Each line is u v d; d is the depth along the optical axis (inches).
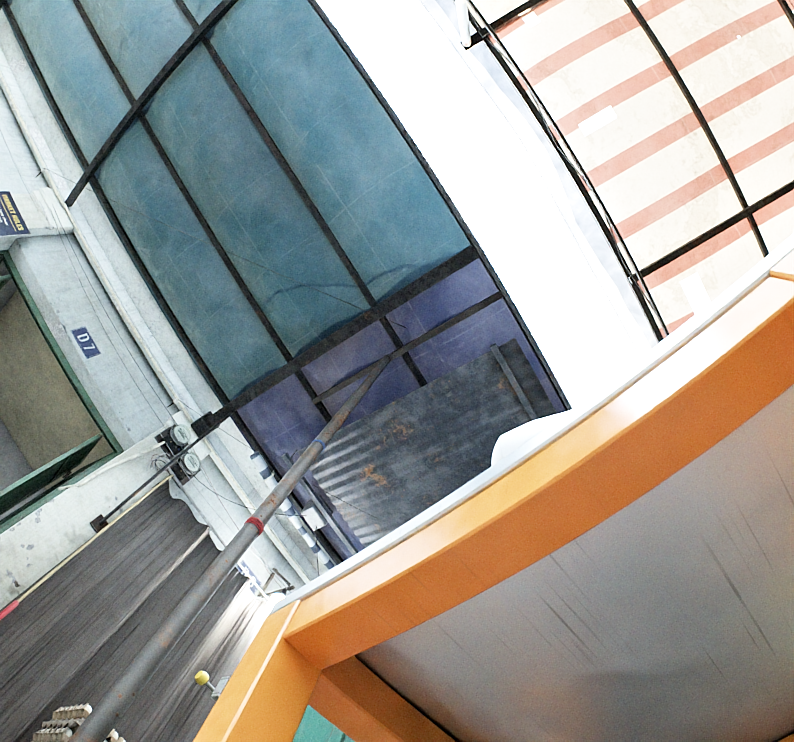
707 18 76.86
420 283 102.64
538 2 82.64
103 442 154.26
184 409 136.00
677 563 9.62
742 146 84.05
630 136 88.12
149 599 95.83
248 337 124.59
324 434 70.20
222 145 104.86
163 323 137.94
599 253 98.44
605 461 7.84
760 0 73.17
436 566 9.08
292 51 92.68
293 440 131.75
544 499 8.25
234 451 145.50
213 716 8.87
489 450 107.50
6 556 73.85
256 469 145.73
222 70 101.70
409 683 12.12
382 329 114.09
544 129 91.77
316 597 11.30
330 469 124.43
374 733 11.09
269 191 107.36
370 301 111.30
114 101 113.16
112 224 129.72
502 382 101.89
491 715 11.99
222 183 107.61
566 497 8.16
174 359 140.63
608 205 94.51
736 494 8.92
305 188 107.31
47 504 87.25
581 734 11.69
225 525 136.73
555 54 86.55
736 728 10.74
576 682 11.10
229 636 108.87
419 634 11.49
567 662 10.95
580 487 8.06
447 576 9.10
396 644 11.74
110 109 113.34
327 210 106.41
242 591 117.37
